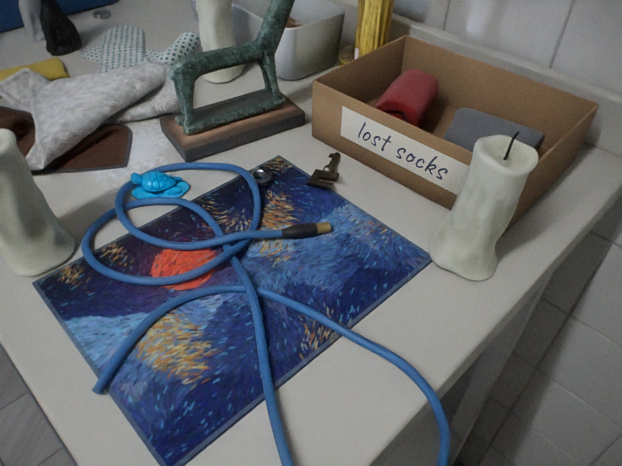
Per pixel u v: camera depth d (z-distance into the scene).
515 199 0.364
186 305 0.393
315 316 0.380
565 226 0.471
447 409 1.121
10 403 1.285
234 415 0.328
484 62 0.616
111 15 0.834
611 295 0.685
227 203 0.483
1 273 0.419
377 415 0.333
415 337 0.379
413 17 0.700
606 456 0.837
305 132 0.582
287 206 0.481
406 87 0.542
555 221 0.476
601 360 0.750
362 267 0.425
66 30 0.707
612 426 0.796
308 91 0.653
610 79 0.556
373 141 0.508
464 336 0.380
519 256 0.442
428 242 0.437
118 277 0.405
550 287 0.753
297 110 0.583
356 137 0.522
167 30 0.791
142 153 0.546
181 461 0.306
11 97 0.615
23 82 0.628
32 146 0.529
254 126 0.557
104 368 0.352
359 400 0.341
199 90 0.651
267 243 0.444
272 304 0.395
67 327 0.376
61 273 0.415
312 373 0.355
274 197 0.490
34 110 0.579
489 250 0.404
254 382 0.346
